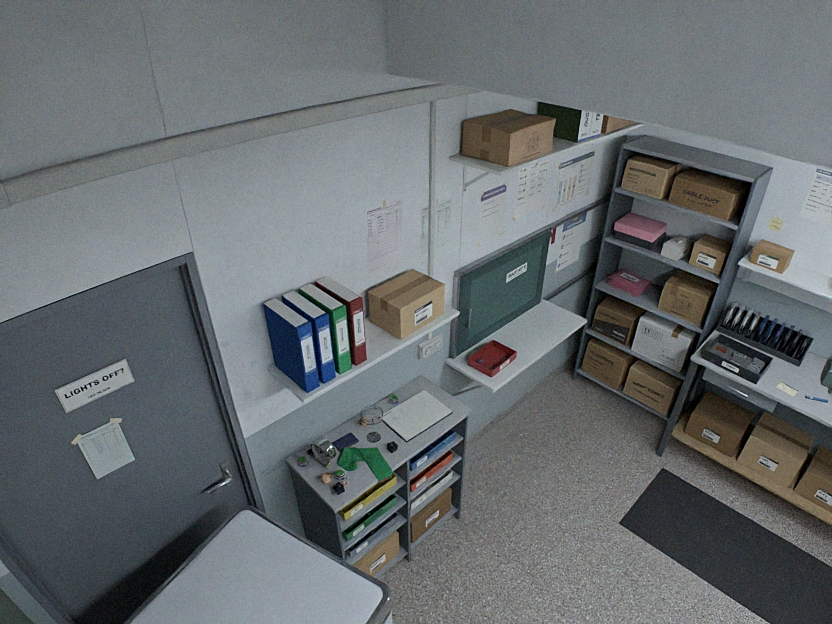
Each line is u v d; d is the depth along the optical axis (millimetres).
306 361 1877
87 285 1457
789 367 2989
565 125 2541
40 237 1313
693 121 1210
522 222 2992
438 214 2444
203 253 1688
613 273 3895
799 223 2901
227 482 2175
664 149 3108
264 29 1515
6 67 1100
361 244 2178
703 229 3353
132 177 1428
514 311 3297
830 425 2596
